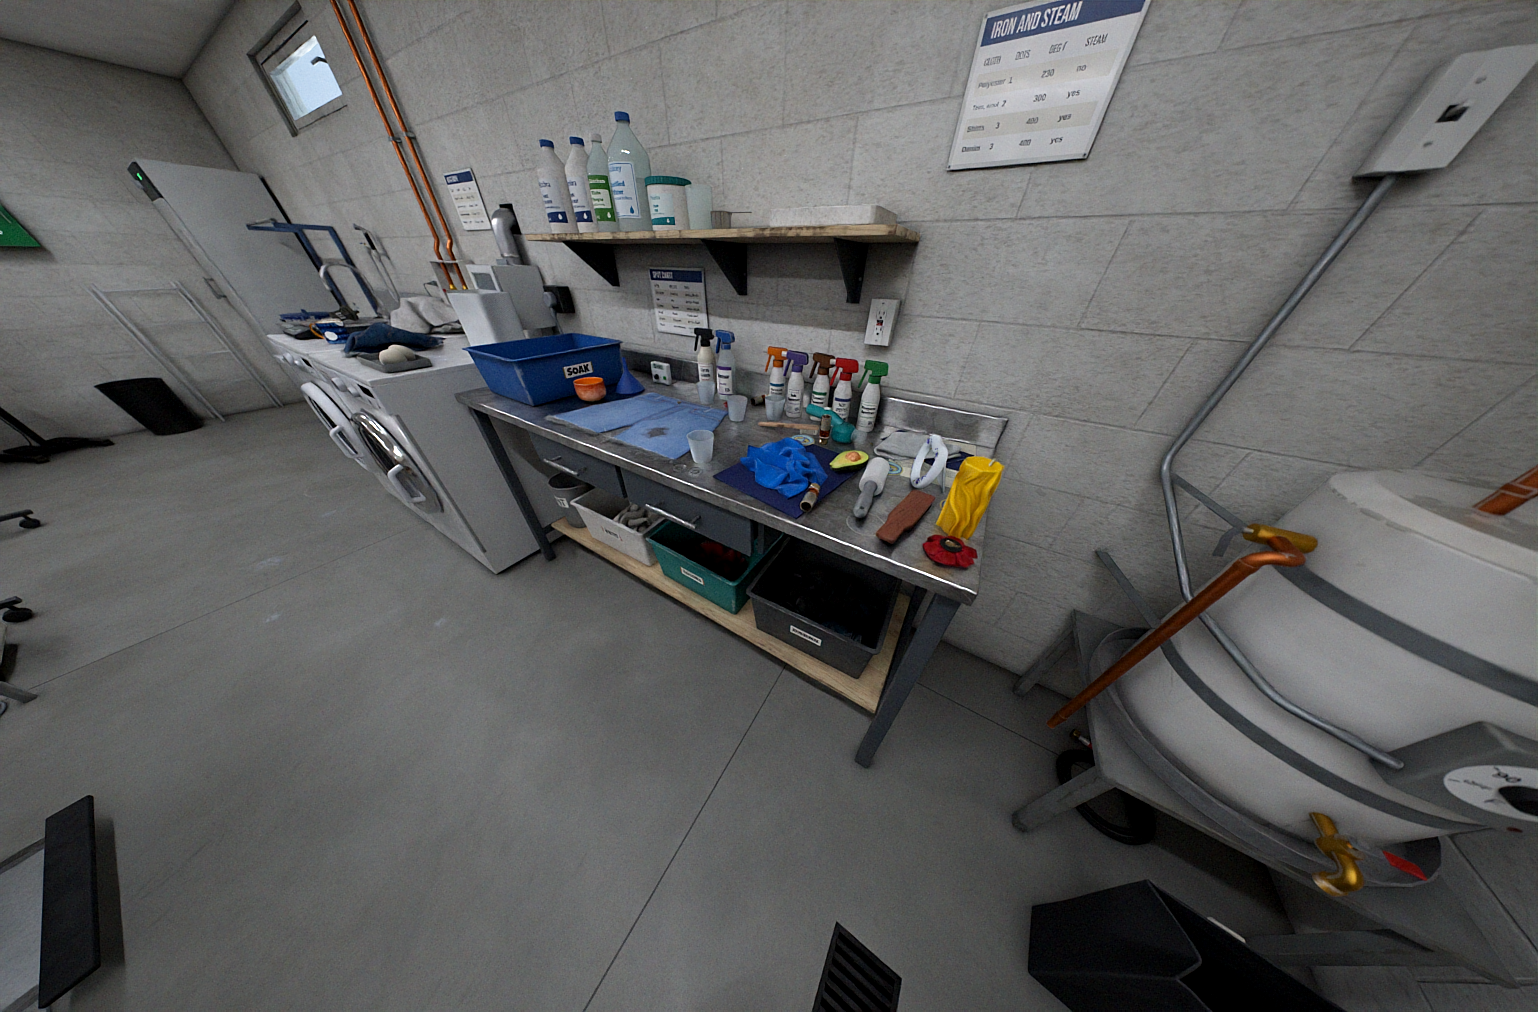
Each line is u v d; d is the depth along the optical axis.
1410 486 0.512
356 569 1.722
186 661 1.318
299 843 0.918
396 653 1.363
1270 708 0.577
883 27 0.713
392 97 1.534
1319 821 0.568
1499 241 0.509
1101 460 0.881
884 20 0.708
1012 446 0.969
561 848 0.922
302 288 3.101
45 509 2.060
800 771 1.074
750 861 0.909
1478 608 0.412
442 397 1.302
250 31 1.884
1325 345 0.628
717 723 1.181
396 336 1.403
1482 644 0.414
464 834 0.940
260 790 1.007
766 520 0.714
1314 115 0.533
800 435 1.014
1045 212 0.723
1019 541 1.090
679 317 1.333
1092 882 0.892
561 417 1.089
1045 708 1.246
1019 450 0.965
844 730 1.172
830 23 0.749
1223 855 0.939
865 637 1.235
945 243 0.830
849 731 1.170
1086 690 0.795
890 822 0.980
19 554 1.755
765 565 1.225
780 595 1.244
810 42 0.779
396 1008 0.720
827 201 0.910
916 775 1.072
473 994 0.736
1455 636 0.427
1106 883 0.891
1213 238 0.633
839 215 0.733
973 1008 0.736
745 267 1.106
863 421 1.044
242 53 2.036
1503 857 0.619
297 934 0.796
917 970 0.774
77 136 2.453
